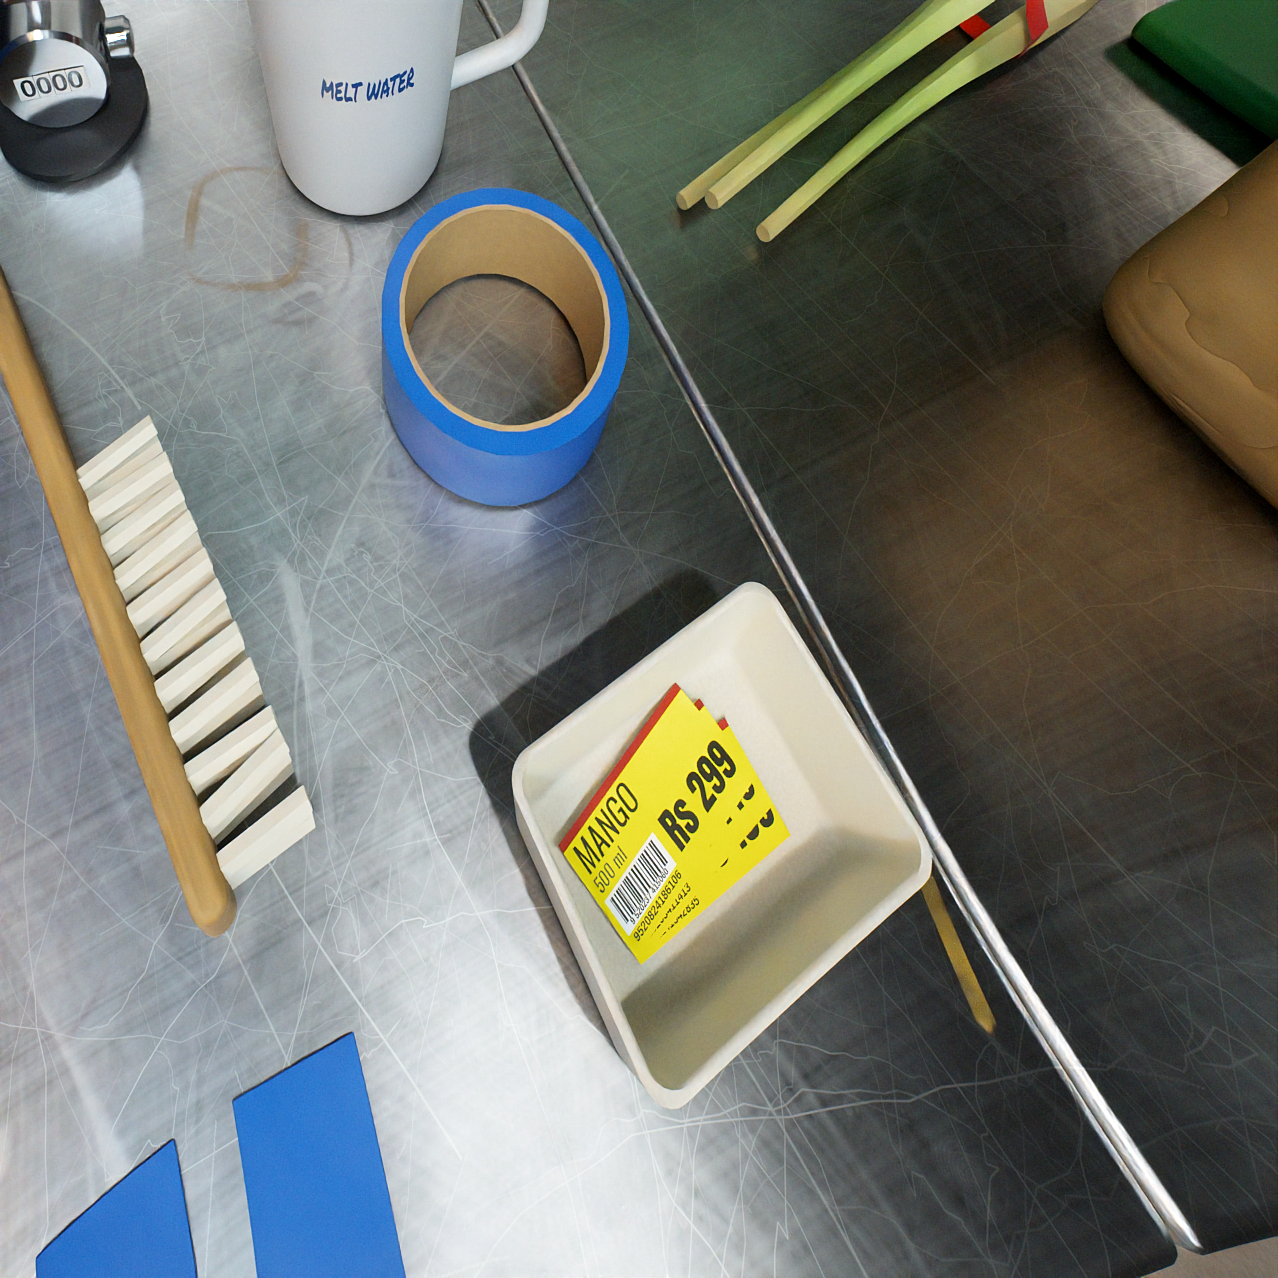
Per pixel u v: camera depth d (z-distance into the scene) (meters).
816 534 0.349
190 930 0.295
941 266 0.400
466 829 0.306
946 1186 0.270
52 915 0.298
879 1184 0.269
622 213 0.416
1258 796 0.313
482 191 0.373
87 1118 0.275
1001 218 0.411
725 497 0.355
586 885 0.292
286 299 0.398
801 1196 0.267
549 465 0.332
